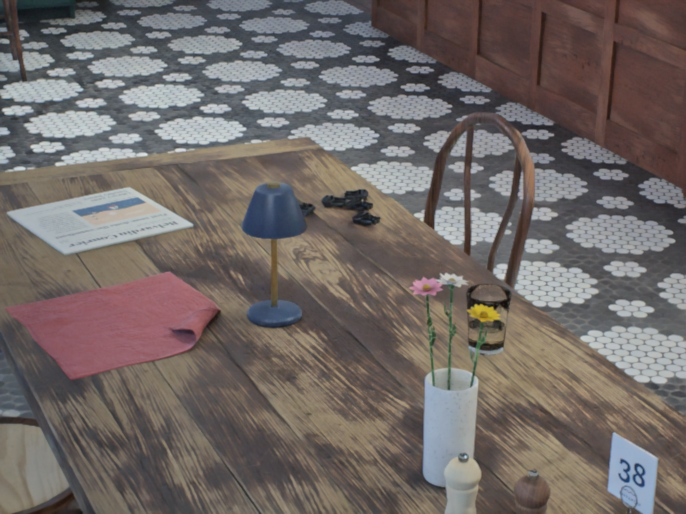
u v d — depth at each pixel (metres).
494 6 6.714
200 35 7.697
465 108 6.515
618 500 2.042
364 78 6.956
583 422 2.250
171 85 6.803
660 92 5.630
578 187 5.563
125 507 2.010
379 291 2.702
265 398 2.318
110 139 6.039
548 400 2.315
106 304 2.632
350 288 2.713
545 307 4.533
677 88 5.527
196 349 2.469
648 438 2.206
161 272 2.776
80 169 3.317
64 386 2.338
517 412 2.276
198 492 2.048
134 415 2.252
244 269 2.792
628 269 4.823
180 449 2.158
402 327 2.559
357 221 3.017
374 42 7.604
